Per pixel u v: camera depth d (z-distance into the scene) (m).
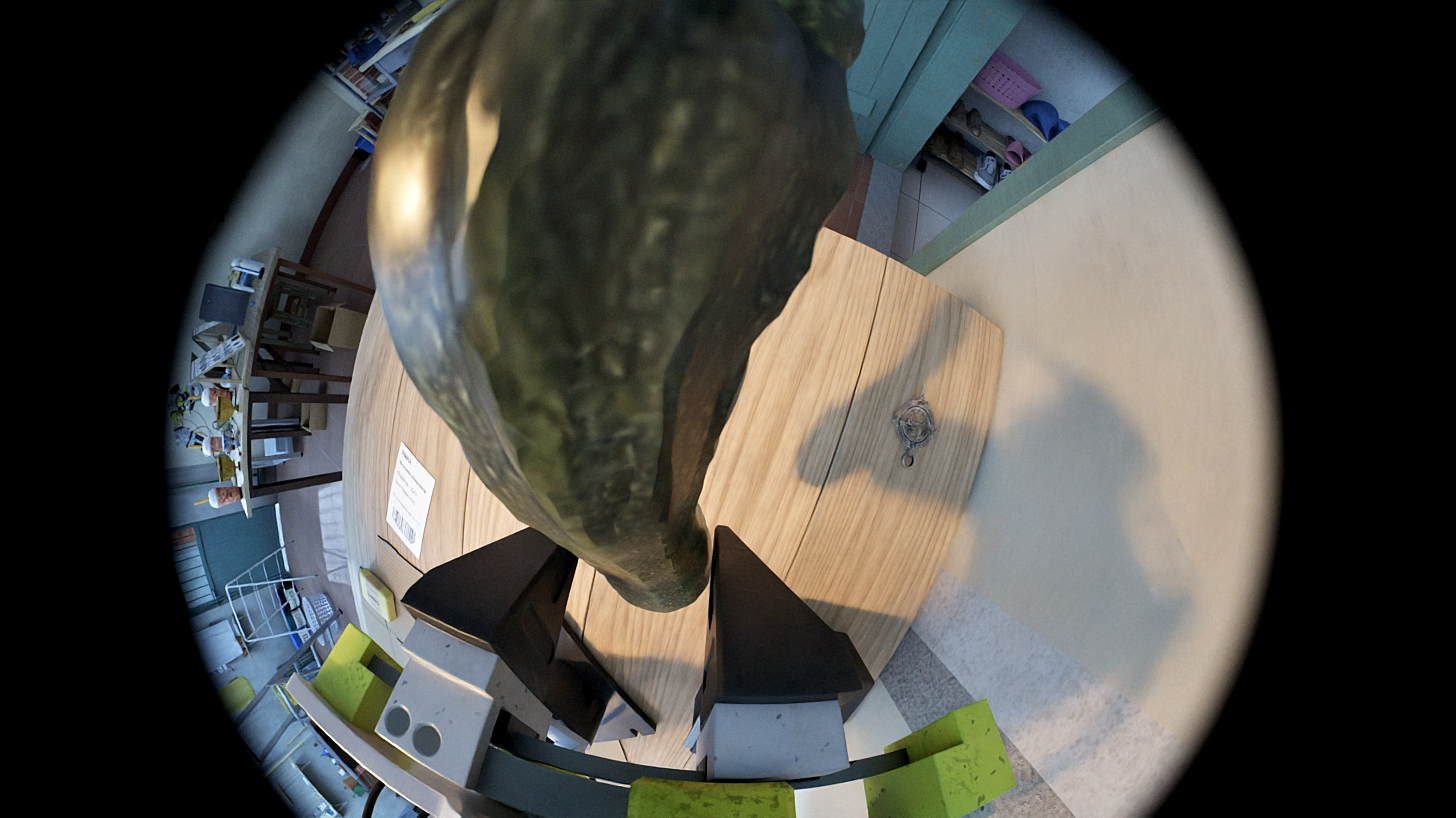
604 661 0.263
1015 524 0.190
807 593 0.256
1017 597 0.161
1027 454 0.195
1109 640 0.072
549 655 0.066
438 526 0.251
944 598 0.244
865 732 0.243
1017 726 0.102
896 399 0.242
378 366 0.234
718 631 0.058
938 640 0.225
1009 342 0.236
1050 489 0.162
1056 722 0.077
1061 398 0.163
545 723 0.056
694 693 0.266
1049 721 0.082
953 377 0.240
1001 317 0.250
